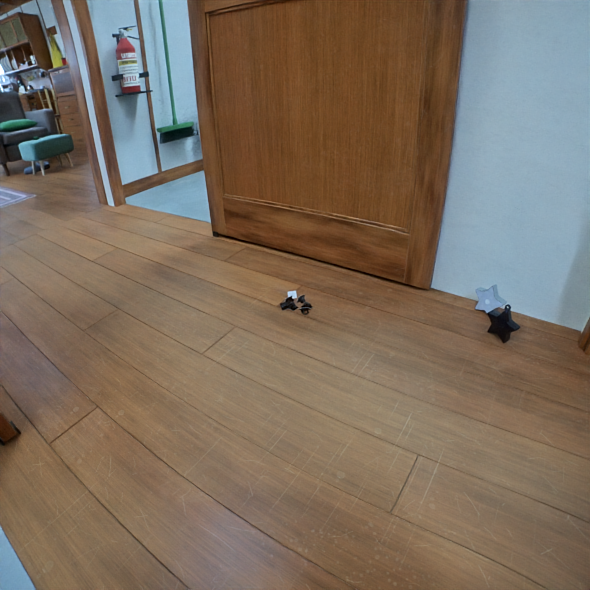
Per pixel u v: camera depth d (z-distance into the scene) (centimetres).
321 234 122.1
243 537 50.9
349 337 93.9
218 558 47.9
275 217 129.4
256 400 76.4
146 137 208.3
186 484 58.9
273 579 45.4
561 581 43.0
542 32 66.0
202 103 122.0
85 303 109.4
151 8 178.7
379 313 102.4
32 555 46.7
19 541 48.2
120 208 191.2
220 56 109.3
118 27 167.4
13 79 556.4
